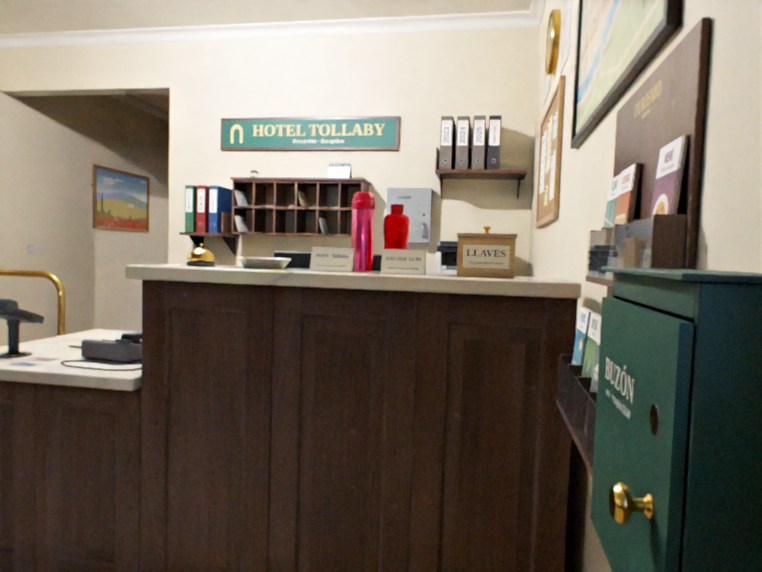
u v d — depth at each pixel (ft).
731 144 2.183
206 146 13.318
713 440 1.394
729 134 2.205
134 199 19.853
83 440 5.478
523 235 12.078
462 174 11.519
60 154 16.396
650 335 1.634
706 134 2.439
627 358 1.879
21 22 13.141
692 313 1.421
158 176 21.280
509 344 4.682
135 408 5.352
